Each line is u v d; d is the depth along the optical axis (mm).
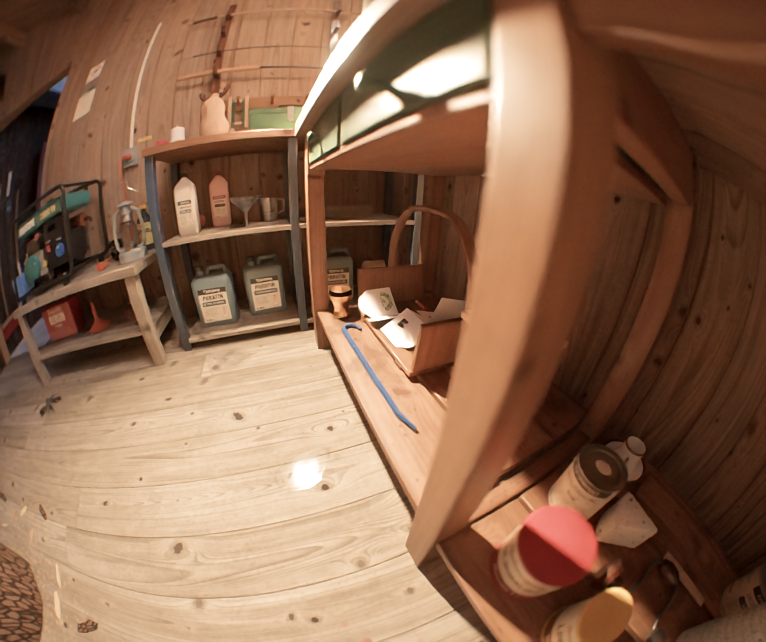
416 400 631
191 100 794
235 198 900
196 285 1014
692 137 145
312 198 822
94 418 623
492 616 230
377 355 789
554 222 118
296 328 1272
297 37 805
